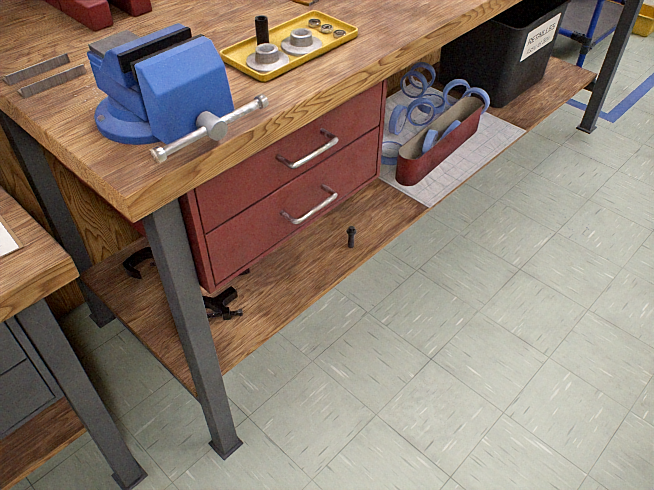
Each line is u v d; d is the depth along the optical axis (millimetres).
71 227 1401
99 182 738
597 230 1927
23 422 949
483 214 1978
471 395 1499
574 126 2346
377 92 1035
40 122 807
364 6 1073
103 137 783
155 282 1471
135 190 708
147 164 743
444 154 1806
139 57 683
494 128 1949
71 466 1364
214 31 1000
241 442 1399
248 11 1056
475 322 1661
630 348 1602
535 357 1580
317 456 1384
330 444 1405
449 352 1590
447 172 1784
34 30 999
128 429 1429
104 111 792
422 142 1812
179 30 709
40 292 803
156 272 1494
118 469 1259
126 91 738
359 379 1530
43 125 802
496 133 1929
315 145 979
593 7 2778
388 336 1626
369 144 1104
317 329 1641
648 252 1858
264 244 1018
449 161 1822
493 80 1968
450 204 2013
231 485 1335
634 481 1346
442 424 1443
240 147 803
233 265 982
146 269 1501
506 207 2004
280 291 1452
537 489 1332
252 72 883
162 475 1350
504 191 2063
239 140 794
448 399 1491
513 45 1848
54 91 863
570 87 2135
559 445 1406
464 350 1595
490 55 1922
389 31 1004
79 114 821
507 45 1857
